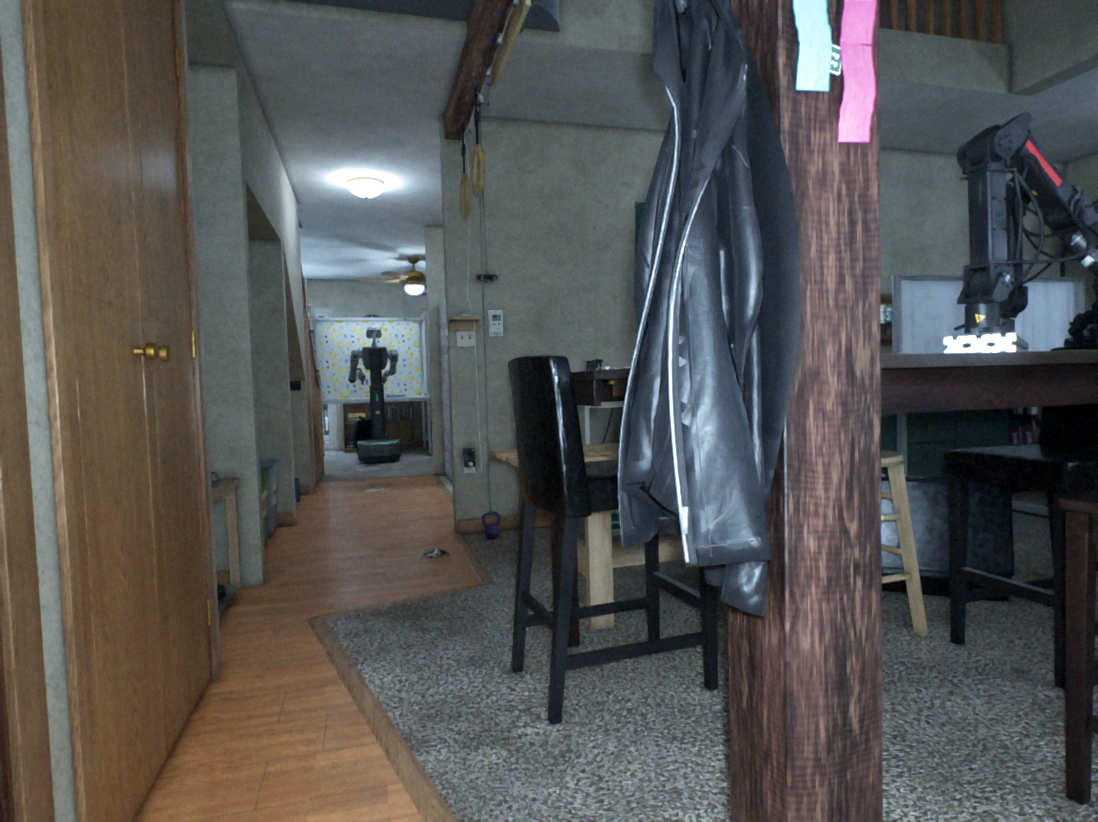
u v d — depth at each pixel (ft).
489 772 4.985
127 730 4.427
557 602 5.661
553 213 13.285
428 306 21.397
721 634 7.540
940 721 5.522
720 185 2.660
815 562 2.659
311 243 23.382
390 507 16.170
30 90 3.445
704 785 4.748
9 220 3.123
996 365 3.523
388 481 20.698
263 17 9.188
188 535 6.087
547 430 5.699
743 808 3.012
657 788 4.729
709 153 2.480
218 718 5.926
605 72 11.121
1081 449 6.768
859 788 2.761
